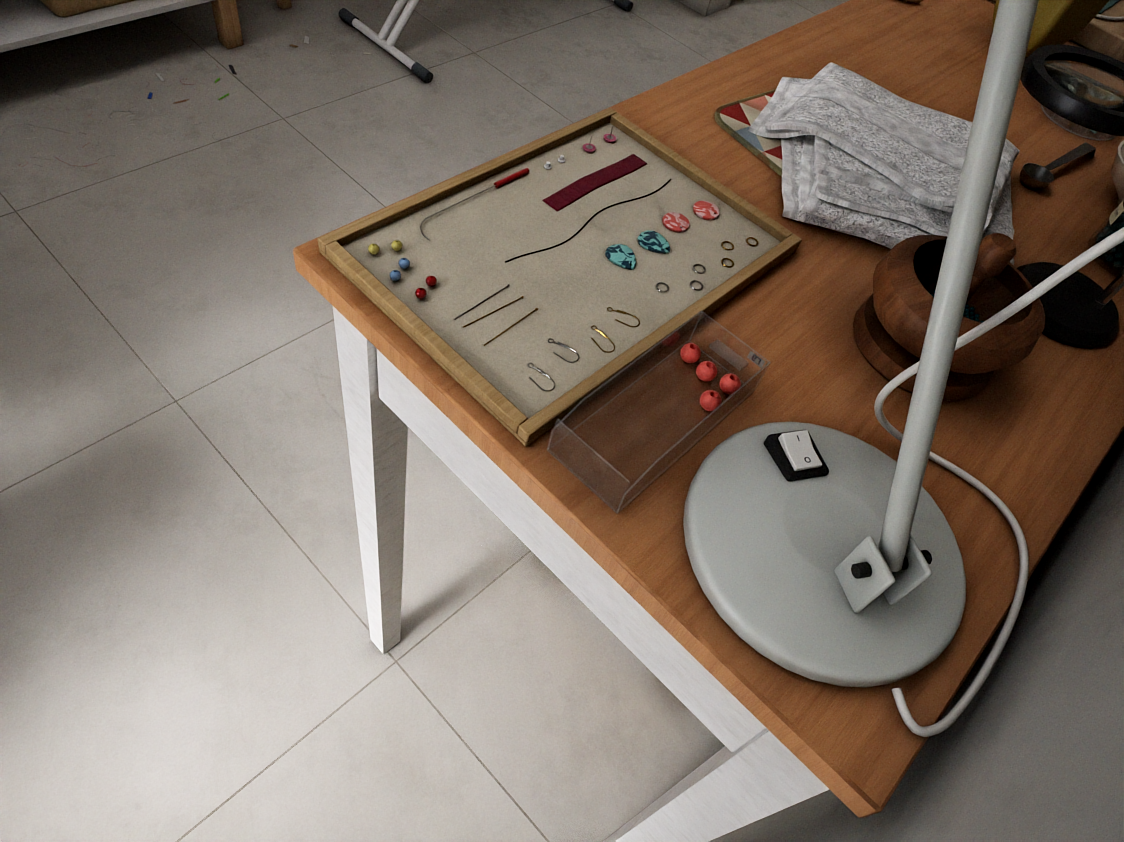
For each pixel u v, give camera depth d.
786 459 0.450
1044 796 0.282
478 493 0.573
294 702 1.050
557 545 0.521
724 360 0.528
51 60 1.814
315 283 0.532
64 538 1.137
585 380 0.481
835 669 0.388
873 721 0.392
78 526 1.151
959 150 0.672
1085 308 0.601
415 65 1.988
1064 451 0.526
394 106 1.913
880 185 0.637
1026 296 0.337
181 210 1.582
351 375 0.617
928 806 0.367
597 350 0.508
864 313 0.556
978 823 0.310
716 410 0.460
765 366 0.531
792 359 0.539
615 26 2.333
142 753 0.985
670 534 0.439
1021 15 0.279
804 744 0.383
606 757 1.069
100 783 0.959
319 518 1.218
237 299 1.462
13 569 1.098
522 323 0.512
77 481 1.193
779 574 0.410
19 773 0.952
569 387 0.485
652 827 0.656
